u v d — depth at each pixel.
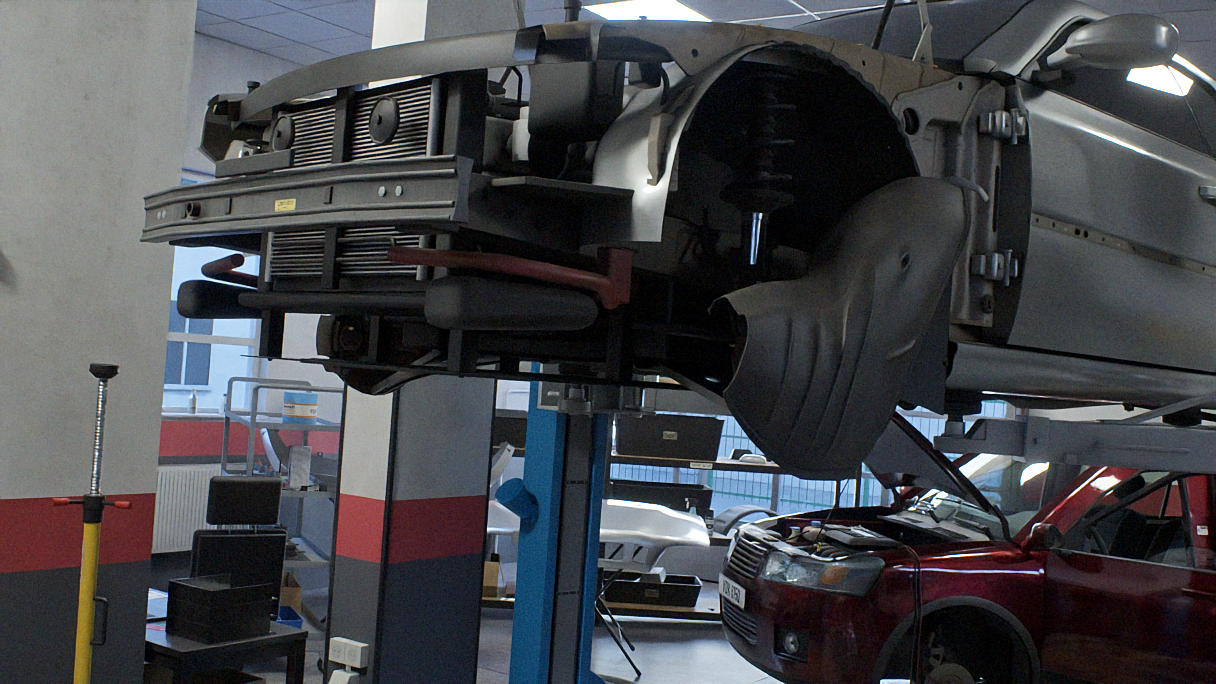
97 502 3.855
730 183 2.496
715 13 7.266
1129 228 3.098
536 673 4.808
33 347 4.007
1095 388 3.086
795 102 2.684
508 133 2.682
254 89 3.008
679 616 9.046
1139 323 3.191
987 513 6.630
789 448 2.109
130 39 4.255
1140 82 4.332
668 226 2.471
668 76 2.322
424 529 4.900
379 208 2.087
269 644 4.710
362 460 4.818
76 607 4.171
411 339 3.171
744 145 2.467
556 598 4.867
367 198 2.115
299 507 8.130
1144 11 6.588
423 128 2.352
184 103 4.453
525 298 2.116
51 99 4.021
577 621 4.948
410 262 2.228
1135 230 3.123
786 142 2.474
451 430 5.010
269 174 2.334
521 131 2.585
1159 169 3.255
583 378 2.782
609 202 2.218
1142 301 3.183
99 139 4.175
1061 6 3.284
